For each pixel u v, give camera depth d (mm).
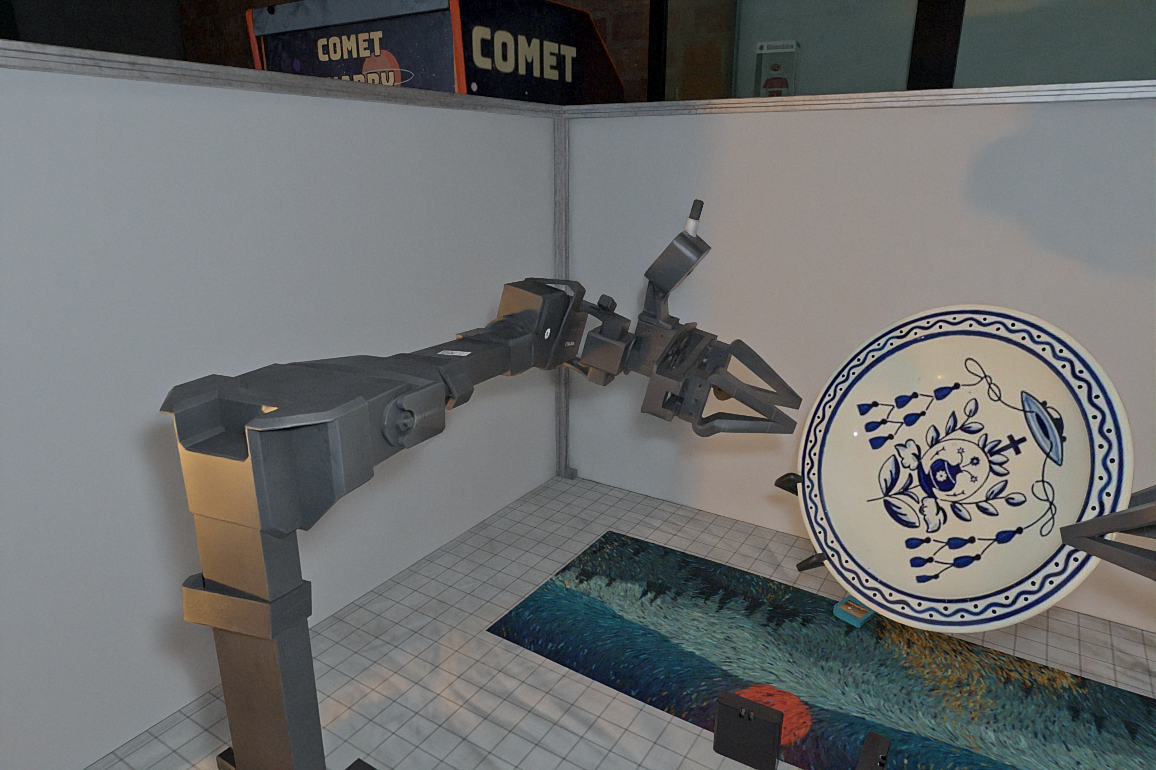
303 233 858
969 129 937
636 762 752
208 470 317
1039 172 909
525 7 1416
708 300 1189
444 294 1079
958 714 818
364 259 941
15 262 623
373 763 749
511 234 1192
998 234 948
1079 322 925
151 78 672
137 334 717
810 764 749
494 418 1233
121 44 2711
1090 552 448
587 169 1250
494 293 1179
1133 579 962
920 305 1019
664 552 1153
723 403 1219
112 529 727
